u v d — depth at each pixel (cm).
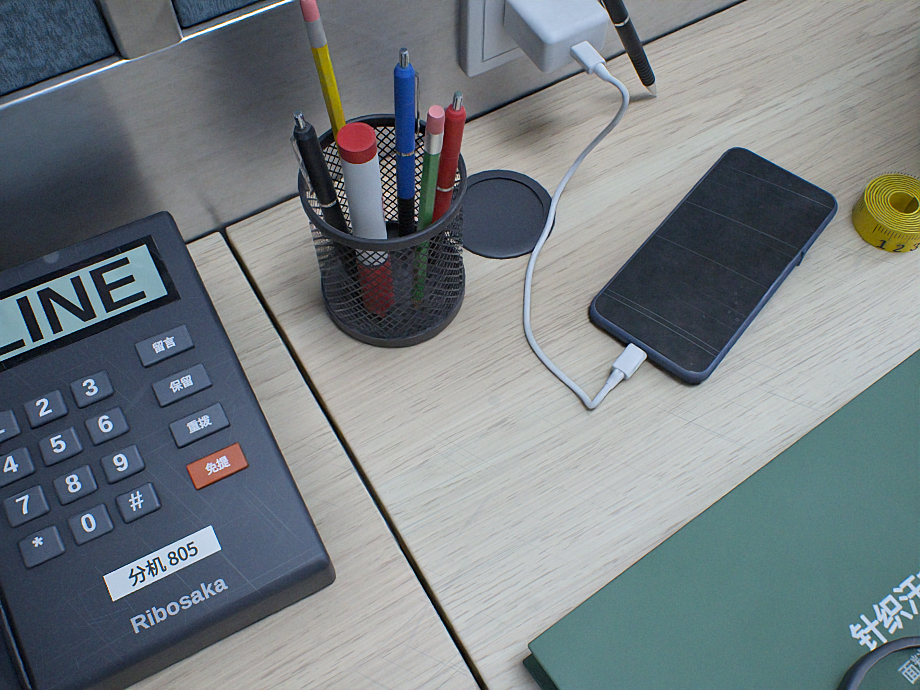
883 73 61.7
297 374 49.9
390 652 42.6
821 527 41.9
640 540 45.4
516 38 51.8
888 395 45.4
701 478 47.0
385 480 46.8
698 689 38.4
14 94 41.7
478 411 48.8
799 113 59.8
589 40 50.6
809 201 54.7
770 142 58.6
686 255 52.7
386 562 44.7
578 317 51.9
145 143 47.1
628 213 55.6
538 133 58.8
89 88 42.9
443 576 44.4
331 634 43.0
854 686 37.3
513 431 48.3
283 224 55.0
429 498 46.4
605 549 45.1
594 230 54.9
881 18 64.4
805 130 59.1
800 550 41.4
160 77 44.5
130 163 47.6
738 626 39.7
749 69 61.8
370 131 40.2
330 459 47.4
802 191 55.1
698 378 48.9
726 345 49.7
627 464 47.4
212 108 47.6
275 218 55.2
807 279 53.3
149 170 48.6
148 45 42.8
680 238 53.4
